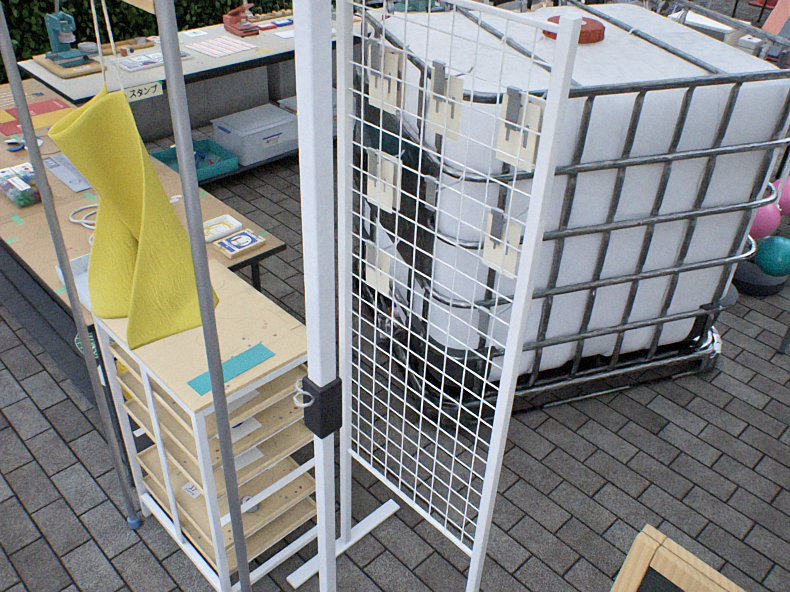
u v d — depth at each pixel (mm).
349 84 1312
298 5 749
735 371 2802
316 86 790
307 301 972
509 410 1341
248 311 1730
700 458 2426
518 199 2040
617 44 2314
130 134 1229
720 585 1077
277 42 3689
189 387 1508
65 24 3138
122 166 1266
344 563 2047
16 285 2868
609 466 2382
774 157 2299
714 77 1981
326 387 1042
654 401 2646
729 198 2321
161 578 1987
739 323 3059
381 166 1371
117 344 1785
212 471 1579
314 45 763
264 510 1878
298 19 758
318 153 836
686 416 2588
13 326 2849
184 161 961
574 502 2255
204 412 1478
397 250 2438
